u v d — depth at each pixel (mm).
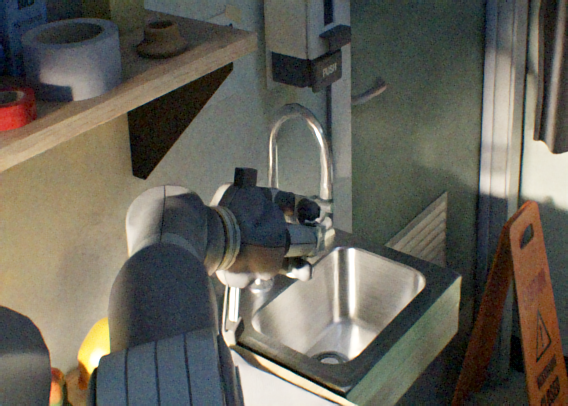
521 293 2515
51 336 1352
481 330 2671
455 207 2660
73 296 1375
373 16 2109
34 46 1000
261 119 1688
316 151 1859
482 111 2708
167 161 1497
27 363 147
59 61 991
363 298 1795
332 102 1854
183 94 1307
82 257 1377
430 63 2382
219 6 1540
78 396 1334
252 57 1636
